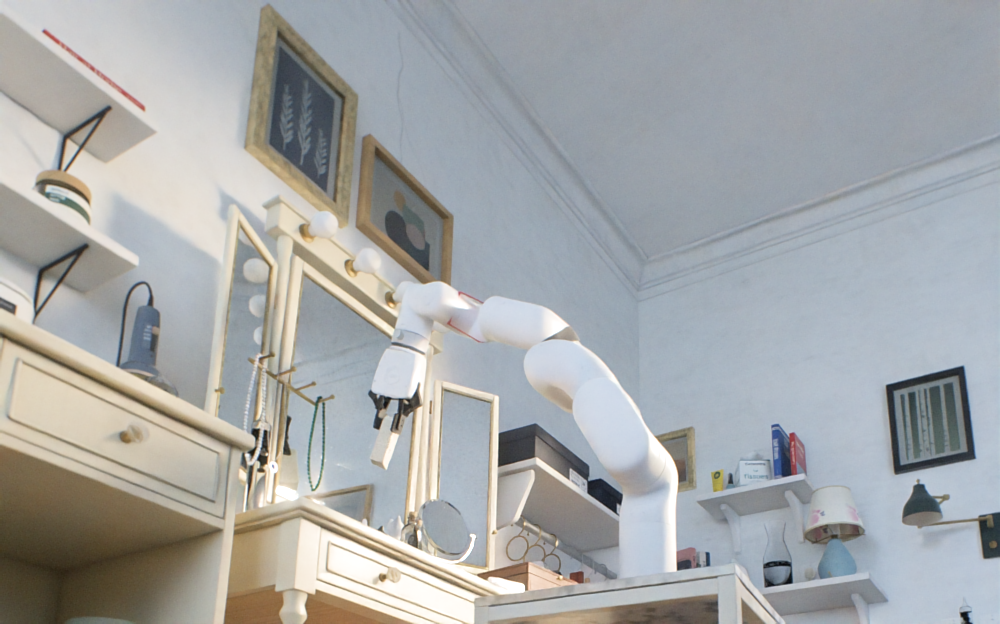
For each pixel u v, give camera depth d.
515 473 2.516
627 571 1.486
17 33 1.431
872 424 3.244
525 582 2.052
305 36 2.241
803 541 3.254
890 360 3.265
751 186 3.415
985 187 3.233
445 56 2.787
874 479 3.193
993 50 2.844
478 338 1.918
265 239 2.033
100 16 1.731
